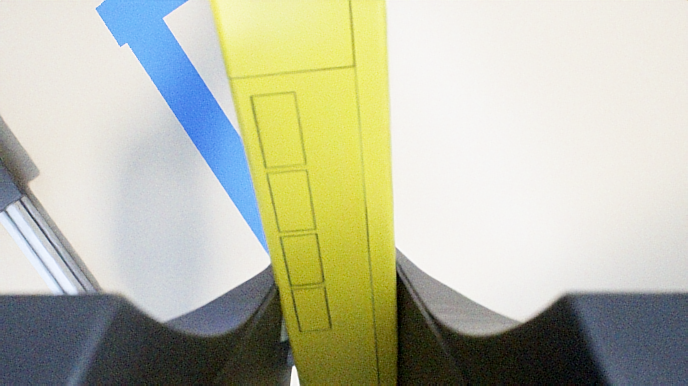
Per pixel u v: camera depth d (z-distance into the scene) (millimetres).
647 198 363
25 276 390
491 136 361
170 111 368
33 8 361
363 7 67
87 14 360
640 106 354
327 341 109
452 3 350
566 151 361
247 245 379
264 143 79
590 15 347
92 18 361
